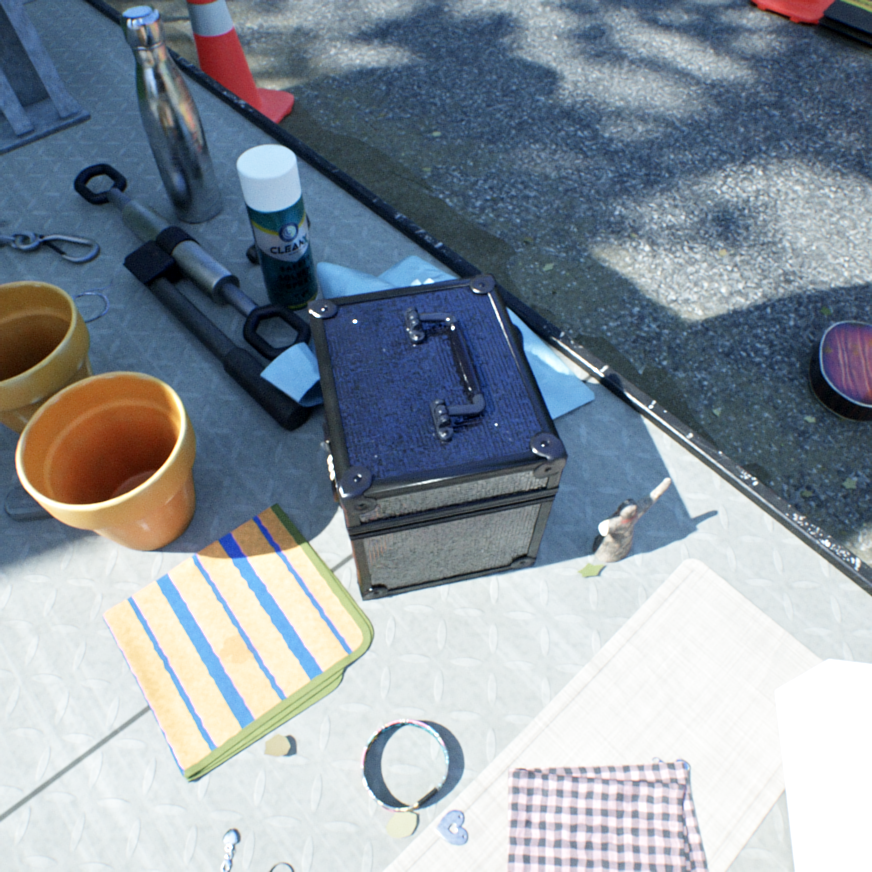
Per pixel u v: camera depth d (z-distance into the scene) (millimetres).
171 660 567
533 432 488
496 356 529
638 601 604
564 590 610
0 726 538
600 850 485
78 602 601
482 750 532
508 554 593
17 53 1019
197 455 692
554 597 606
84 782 516
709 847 489
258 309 767
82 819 501
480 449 479
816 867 453
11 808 504
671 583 610
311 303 560
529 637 585
